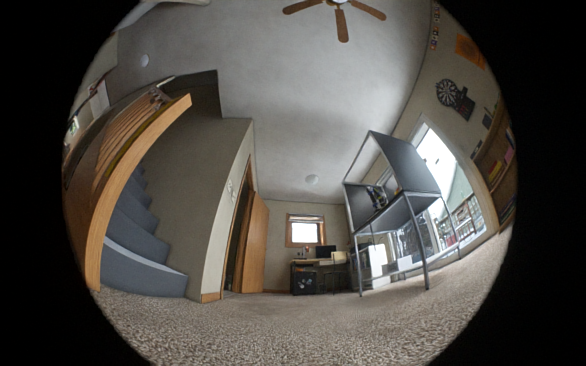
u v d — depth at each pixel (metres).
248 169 2.555
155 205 1.046
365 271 2.069
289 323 0.585
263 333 0.403
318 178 3.260
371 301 0.859
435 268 0.930
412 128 1.681
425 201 1.205
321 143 2.571
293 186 3.577
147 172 1.271
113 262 0.160
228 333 0.326
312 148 2.668
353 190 2.372
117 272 0.161
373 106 1.908
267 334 0.396
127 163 0.283
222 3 0.688
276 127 2.342
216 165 1.488
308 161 2.926
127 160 0.281
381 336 0.218
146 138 0.372
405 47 0.983
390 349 0.110
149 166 1.336
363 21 0.893
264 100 1.969
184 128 1.921
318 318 0.667
